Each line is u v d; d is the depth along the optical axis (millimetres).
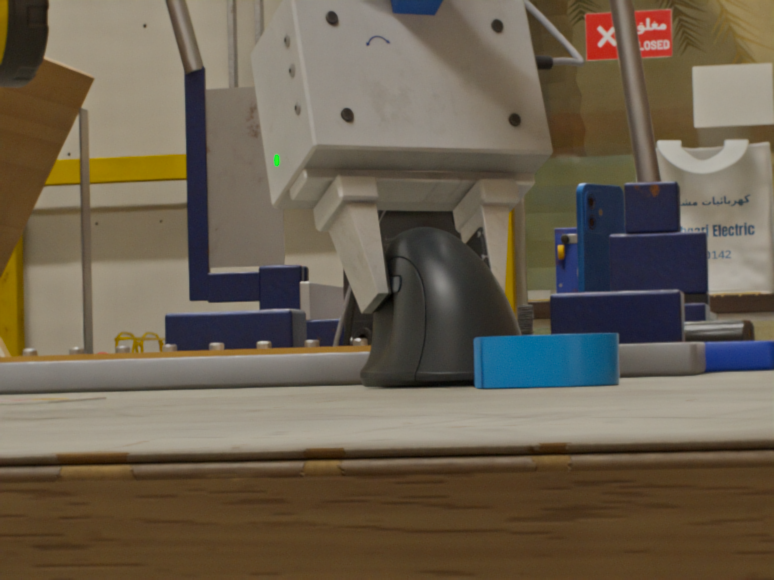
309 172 1083
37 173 2314
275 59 1111
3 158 2204
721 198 4534
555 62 1174
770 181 4509
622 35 2162
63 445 406
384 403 704
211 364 1243
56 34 3072
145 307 3043
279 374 1237
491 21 1130
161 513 362
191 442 402
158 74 3046
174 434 451
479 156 1103
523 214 2958
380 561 356
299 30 1086
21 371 1262
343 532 357
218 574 360
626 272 2146
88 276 2300
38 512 365
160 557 362
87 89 2337
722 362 1344
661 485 348
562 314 1586
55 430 506
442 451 355
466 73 1113
